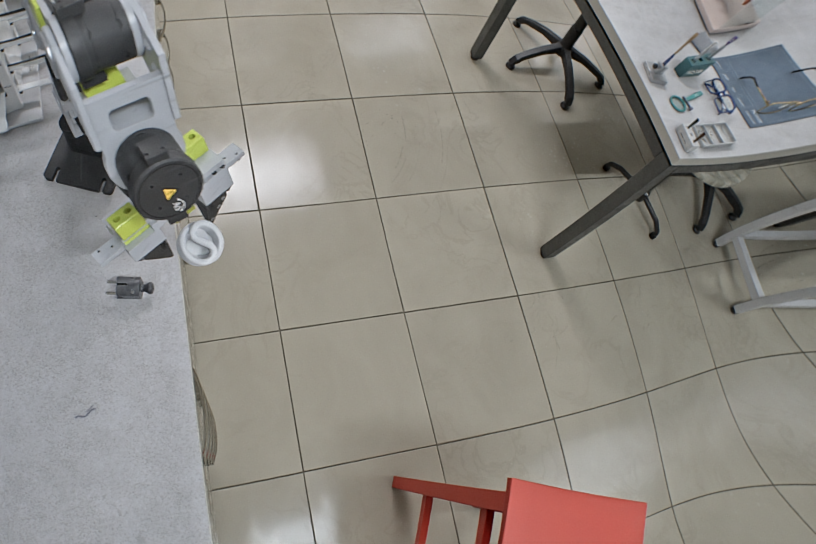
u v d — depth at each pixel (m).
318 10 2.199
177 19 2.077
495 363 1.793
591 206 2.076
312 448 1.613
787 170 2.363
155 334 0.821
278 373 1.672
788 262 2.173
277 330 1.719
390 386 1.713
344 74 2.102
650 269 2.026
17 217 0.849
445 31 2.269
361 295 1.802
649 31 1.400
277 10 2.166
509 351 1.815
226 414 1.608
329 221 1.877
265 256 1.797
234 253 1.784
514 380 1.783
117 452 0.758
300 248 1.826
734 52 1.418
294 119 1.997
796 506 1.784
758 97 1.362
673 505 1.715
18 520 0.703
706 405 1.869
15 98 0.862
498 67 2.246
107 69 0.434
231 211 1.833
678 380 1.884
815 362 2.007
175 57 2.012
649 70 1.314
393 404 1.695
